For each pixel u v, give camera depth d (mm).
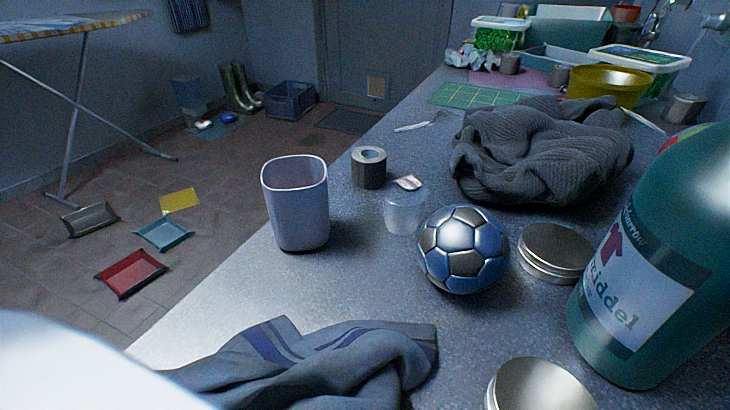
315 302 376
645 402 296
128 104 2455
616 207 509
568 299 365
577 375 313
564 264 382
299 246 422
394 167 598
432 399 296
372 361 269
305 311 367
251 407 286
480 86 925
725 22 731
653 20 1312
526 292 386
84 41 1902
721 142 217
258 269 413
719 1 834
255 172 2270
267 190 372
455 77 993
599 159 465
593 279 308
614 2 1969
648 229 246
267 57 3276
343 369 259
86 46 1911
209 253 1685
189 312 365
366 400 244
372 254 433
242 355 286
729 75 683
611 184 558
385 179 561
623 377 293
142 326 1367
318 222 407
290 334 335
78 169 2284
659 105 823
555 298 380
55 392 73
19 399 72
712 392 304
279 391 293
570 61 1096
